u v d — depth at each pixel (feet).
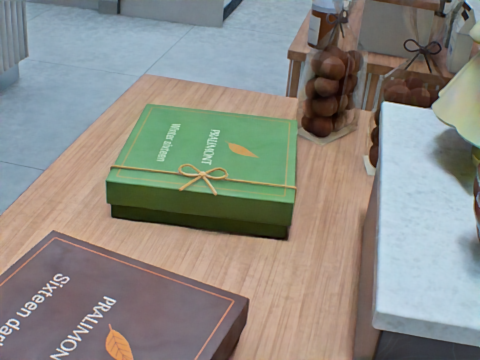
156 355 1.225
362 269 1.641
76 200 1.895
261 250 1.755
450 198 1.302
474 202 1.084
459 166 1.425
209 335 1.283
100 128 2.302
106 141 2.221
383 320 1.004
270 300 1.582
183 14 11.795
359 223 1.902
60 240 1.511
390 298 1.021
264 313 1.540
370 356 1.111
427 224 1.213
